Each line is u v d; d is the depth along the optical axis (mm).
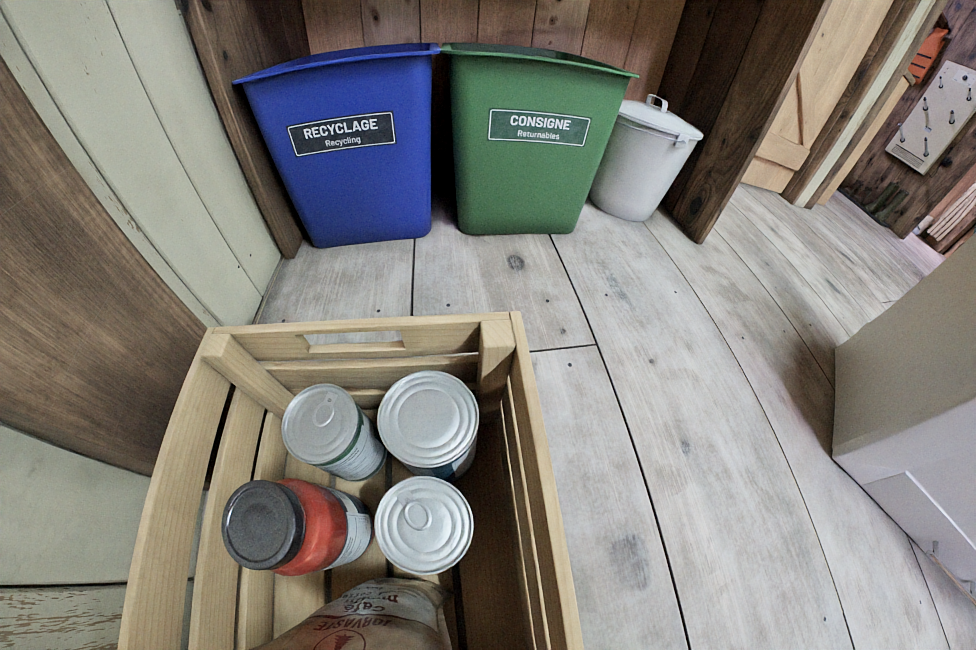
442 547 182
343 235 532
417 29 505
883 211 1430
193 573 196
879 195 1463
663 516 292
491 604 227
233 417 215
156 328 160
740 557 250
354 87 323
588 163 476
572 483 321
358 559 243
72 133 107
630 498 308
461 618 224
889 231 1418
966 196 1150
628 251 604
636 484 319
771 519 275
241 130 320
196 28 192
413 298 481
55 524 83
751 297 555
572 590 119
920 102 907
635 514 296
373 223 524
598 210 701
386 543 180
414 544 182
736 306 530
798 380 420
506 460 281
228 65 259
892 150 1269
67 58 82
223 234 349
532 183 504
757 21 321
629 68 615
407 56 304
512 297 496
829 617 175
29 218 62
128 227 184
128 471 162
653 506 302
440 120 700
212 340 191
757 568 238
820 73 601
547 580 139
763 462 328
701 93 524
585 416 375
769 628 188
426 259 541
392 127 385
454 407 246
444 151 775
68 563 81
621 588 243
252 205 418
